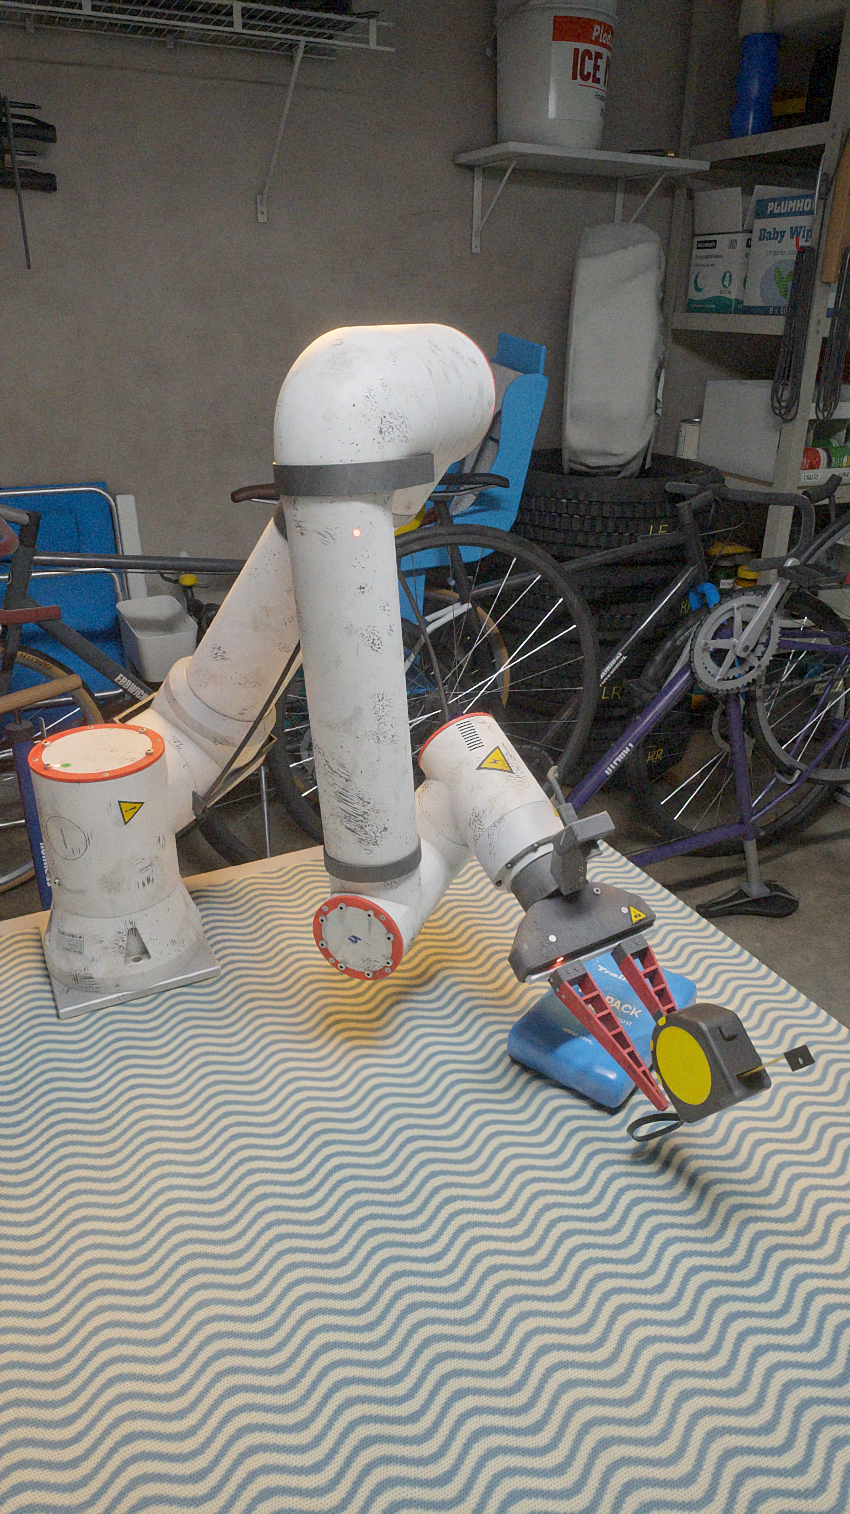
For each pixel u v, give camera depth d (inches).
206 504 102.75
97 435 95.49
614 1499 20.44
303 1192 27.52
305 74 90.64
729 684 74.85
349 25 82.72
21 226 85.89
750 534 136.77
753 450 107.62
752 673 75.13
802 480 103.72
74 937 34.22
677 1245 26.15
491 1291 24.84
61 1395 22.19
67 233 87.61
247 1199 27.26
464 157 97.44
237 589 34.00
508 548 65.58
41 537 94.19
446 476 78.02
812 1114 30.50
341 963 31.06
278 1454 21.15
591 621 70.85
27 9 76.29
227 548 105.60
